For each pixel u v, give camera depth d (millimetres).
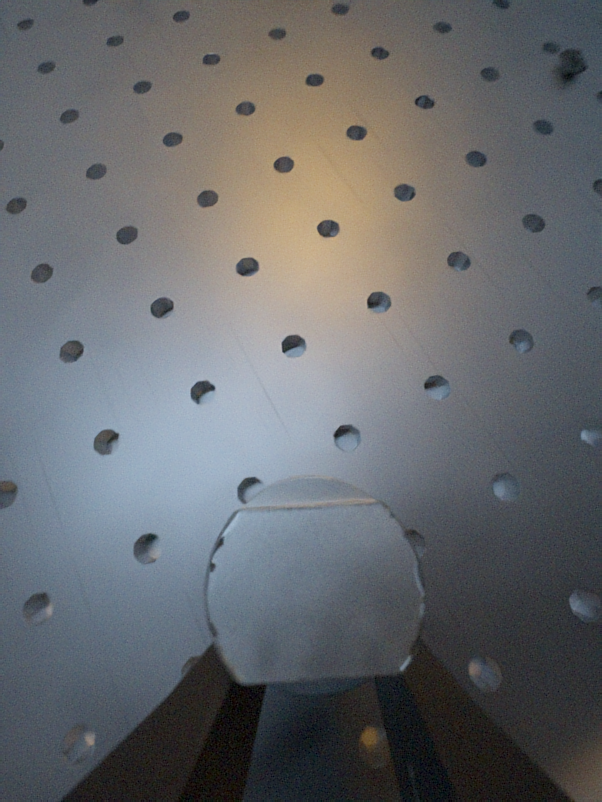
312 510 63
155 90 225
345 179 201
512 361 169
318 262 187
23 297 185
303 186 201
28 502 156
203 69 229
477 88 219
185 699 58
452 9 240
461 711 54
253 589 60
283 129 213
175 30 241
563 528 148
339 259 187
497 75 224
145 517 153
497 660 136
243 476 157
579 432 159
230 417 165
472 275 182
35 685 137
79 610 144
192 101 221
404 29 235
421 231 190
